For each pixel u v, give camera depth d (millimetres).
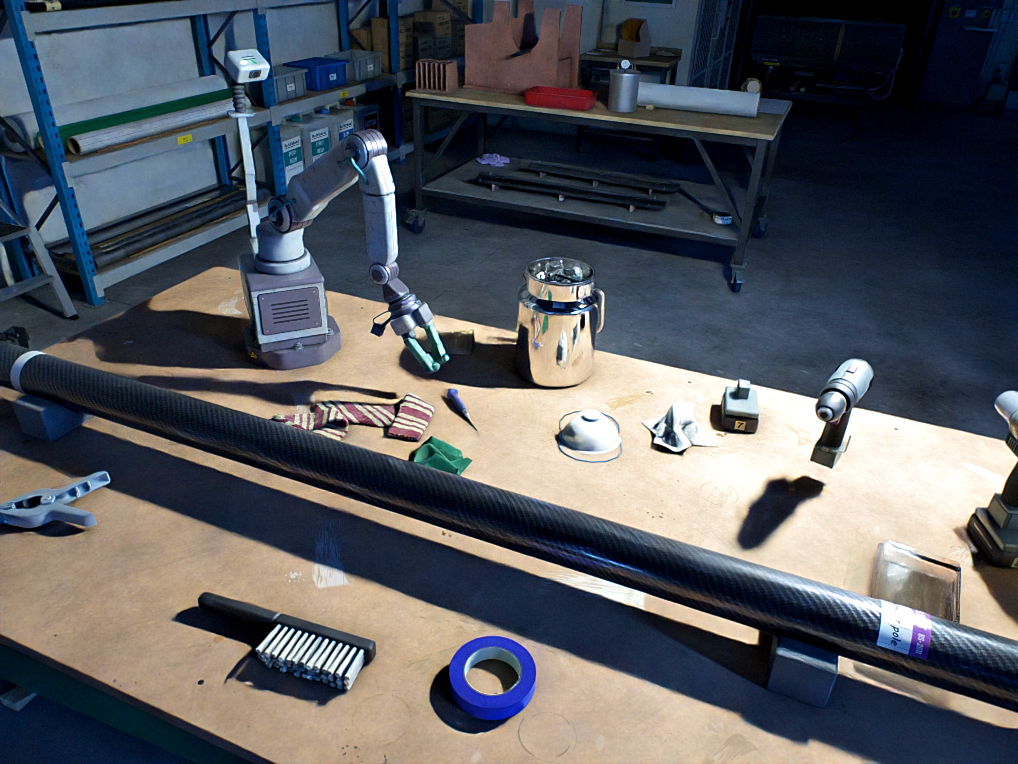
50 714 1585
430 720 1001
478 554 1269
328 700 1022
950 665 975
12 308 4030
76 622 1120
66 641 1091
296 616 1143
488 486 1222
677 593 1092
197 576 1206
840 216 5837
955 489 1463
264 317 1689
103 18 3743
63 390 1469
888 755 980
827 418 1271
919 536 1344
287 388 1699
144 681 1038
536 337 1675
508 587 1208
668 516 1368
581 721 1007
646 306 4314
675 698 1042
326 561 1243
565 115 4451
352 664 1036
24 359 1517
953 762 974
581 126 7176
